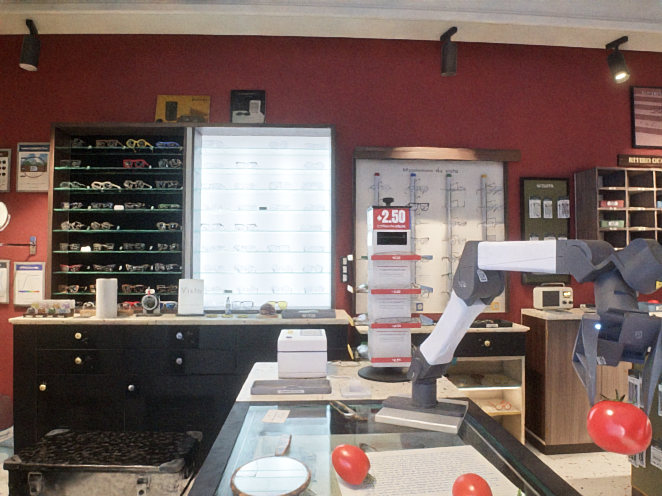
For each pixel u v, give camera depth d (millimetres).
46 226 2913
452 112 3082
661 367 551
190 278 2733
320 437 1149
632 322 569
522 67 3119
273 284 2948
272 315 2563
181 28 2528
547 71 3128
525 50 3124
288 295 2951
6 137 2915
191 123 2760
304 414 1161
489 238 3052
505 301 3037
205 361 2504
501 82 3107
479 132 3088
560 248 720
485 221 3035
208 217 2937
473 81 3096
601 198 3108
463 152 2832
